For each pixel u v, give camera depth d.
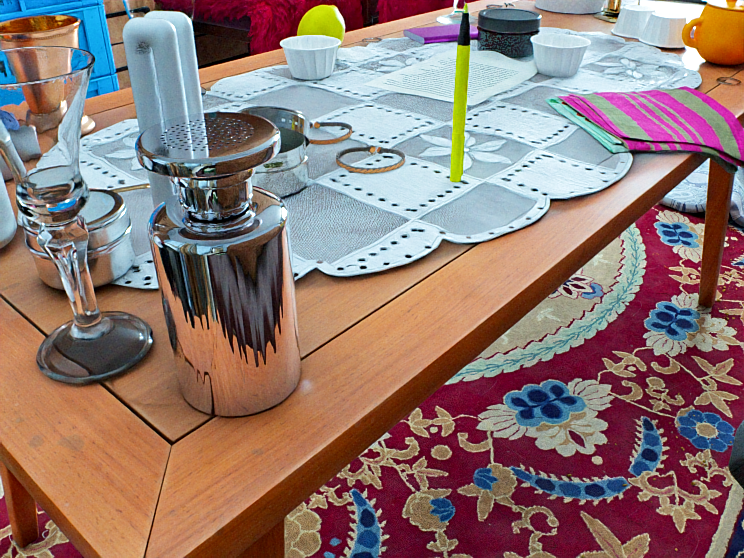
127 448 0.318
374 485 0.934
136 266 0.455
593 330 1.236
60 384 0.356
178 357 0.327
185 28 0.320
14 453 0.314
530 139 0.652
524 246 0.482
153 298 0.426
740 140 0.665
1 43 0.607
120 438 0.323
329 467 0.330
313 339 0.391
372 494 0.921
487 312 0.413
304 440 0.323
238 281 0.295
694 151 0.635
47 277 0.421
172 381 0.360
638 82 0.817
